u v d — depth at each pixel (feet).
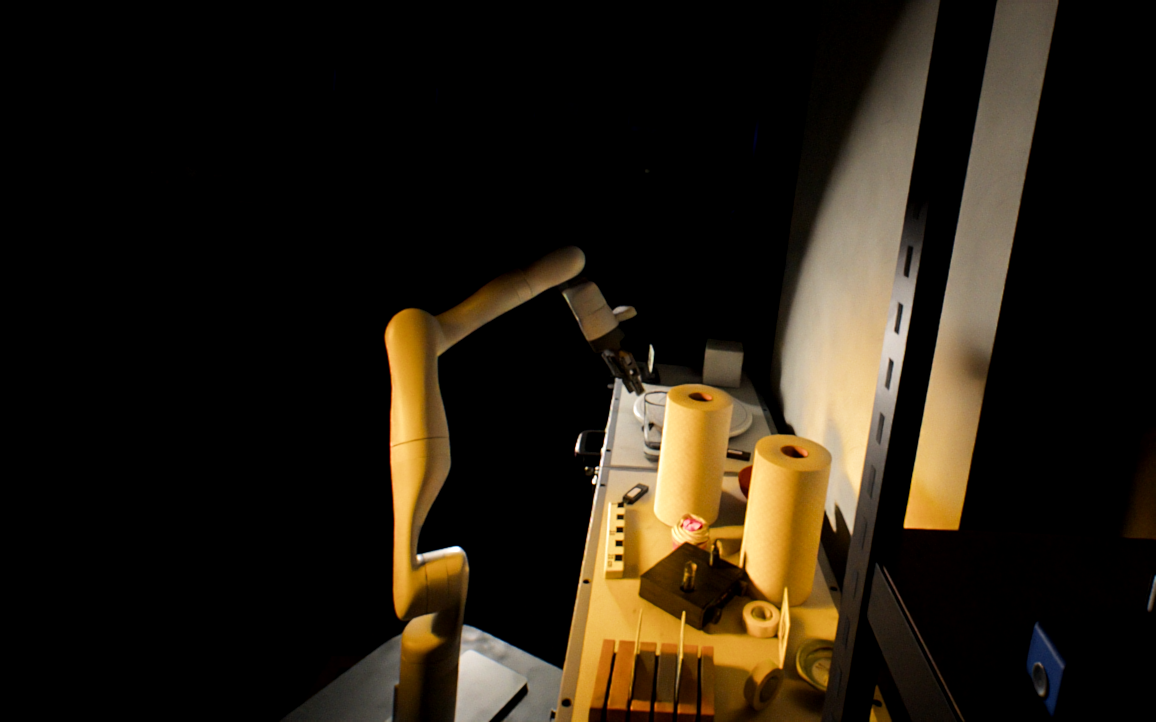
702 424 3.879
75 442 7.850
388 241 21.254
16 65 16.809
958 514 2.704
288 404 9.486
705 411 3.869
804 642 3.078
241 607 5.724
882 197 4.011
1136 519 2.675
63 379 9.341
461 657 4.260
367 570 6.374
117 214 14.792
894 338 1.427
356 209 12.441
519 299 4.313
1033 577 1.424
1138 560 1.546
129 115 20.555
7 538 6.167
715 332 15.677
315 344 11.853
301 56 27.190
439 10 27.754
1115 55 3.105
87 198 12.100
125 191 10.986
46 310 11.769
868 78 4.547
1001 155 2.674
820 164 5.623
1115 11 3.138
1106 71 3.174
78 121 18.781
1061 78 3.523
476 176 29.034
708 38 29.254
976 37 1.399
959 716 1.039
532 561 6.820
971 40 1.399
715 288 20.749
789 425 5.713
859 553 1.494
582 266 4.482
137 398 9.084
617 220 30.169
